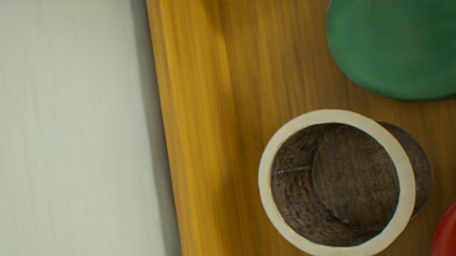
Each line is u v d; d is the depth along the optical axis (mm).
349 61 218
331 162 265
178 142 271
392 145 190
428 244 233
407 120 237
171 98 273
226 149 302
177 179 274
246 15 308
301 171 268
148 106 303
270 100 298
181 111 272
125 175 278
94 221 255
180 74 277
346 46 219
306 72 278
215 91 303
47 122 242
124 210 273
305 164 271
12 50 233
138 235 278
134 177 284
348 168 258
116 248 264
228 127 308
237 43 315
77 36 267
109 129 274
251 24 305
